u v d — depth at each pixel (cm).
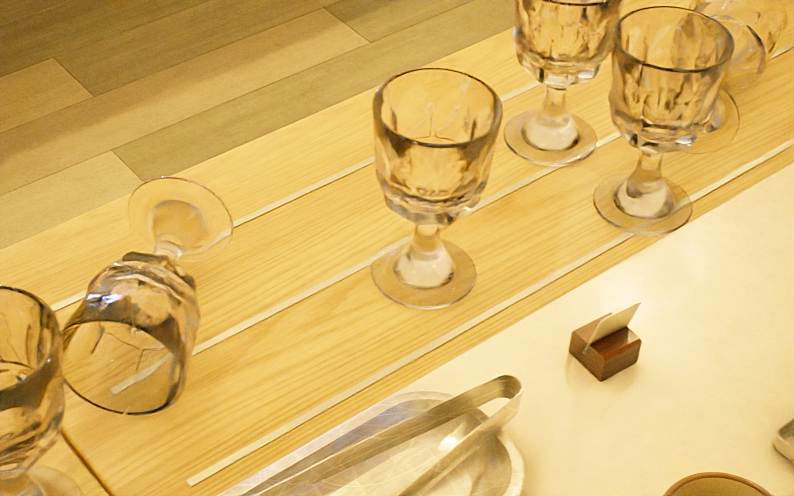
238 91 246.2
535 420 78.9
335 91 247.3
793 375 82.3
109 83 246.6
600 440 78.0
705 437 78.4
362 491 74.5
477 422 76.2
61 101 242.0
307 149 105.1
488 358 82.5
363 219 99.2
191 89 246.1
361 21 264.9
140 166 229.2
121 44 256.0
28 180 225.4
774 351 83.8
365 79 250.4
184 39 258.0
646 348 83.6
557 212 100.6
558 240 98.3
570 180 103.5
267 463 82.2
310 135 106.4
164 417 84.6
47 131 235.4
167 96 244.3
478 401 76.8
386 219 99.3
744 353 83.6
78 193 223.4
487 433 74.2
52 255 95.2
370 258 96.0
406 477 75.3
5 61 250.5
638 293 87.2
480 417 76.3
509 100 110.9
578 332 81.6
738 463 77.1
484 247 97.4
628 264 89.2
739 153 106.7
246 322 90.8
